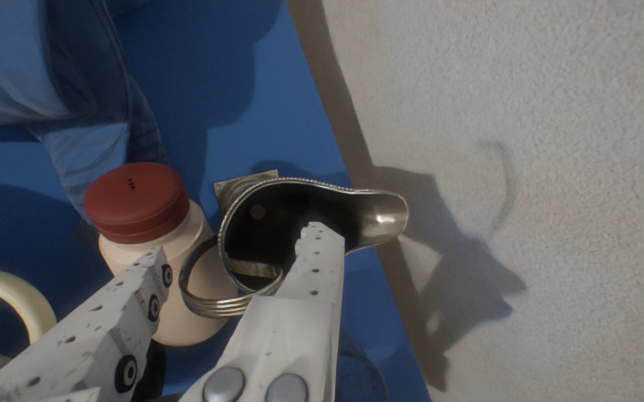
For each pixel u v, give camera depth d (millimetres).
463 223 240
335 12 271
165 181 124
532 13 134
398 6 201
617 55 115
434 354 420
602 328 170
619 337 164
